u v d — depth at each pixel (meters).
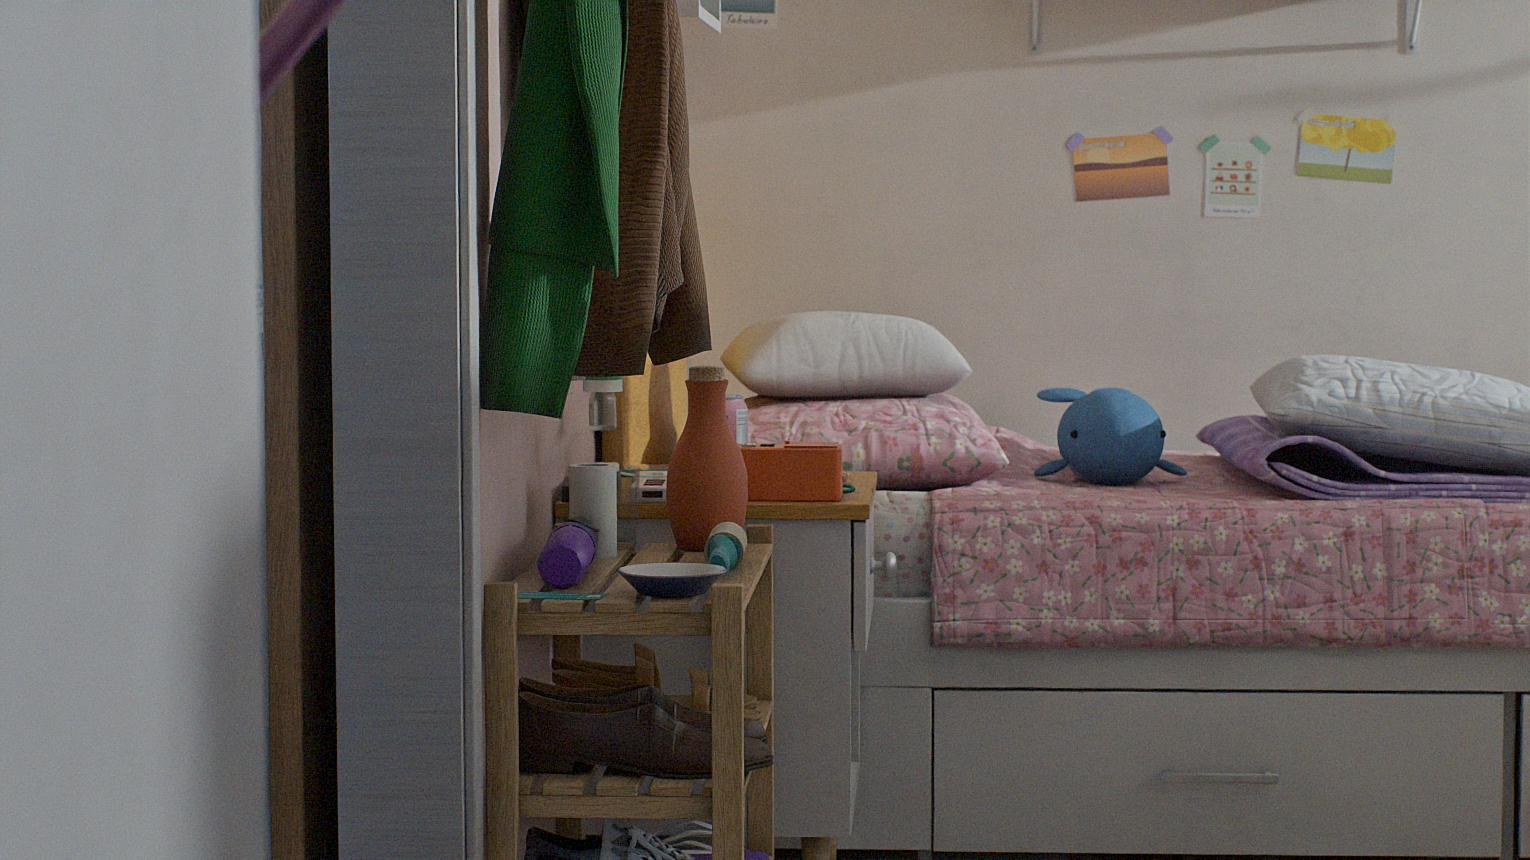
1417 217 4.711
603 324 3.054
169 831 1.039
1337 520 3.809
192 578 1.066
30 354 0.894
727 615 2.832
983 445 4.006
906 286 4.768
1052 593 3.815
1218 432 4.343
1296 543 3.799
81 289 0.941
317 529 2.875
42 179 0.903
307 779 2.832
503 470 3.035
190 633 1.064
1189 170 4.727
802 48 4.748
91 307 0.951
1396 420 3.917
